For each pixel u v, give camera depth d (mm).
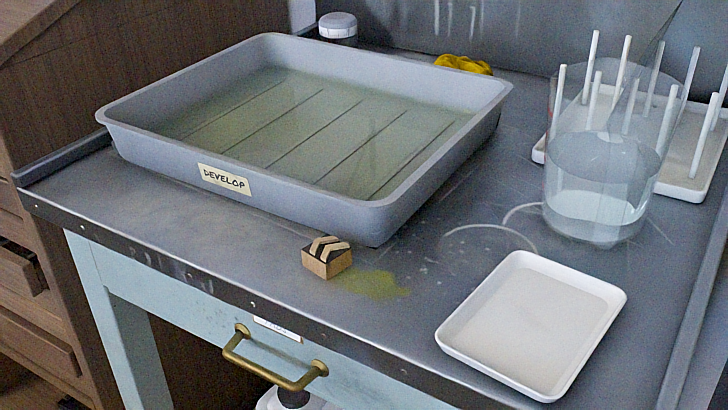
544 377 503
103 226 692
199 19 1050
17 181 748
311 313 573
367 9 1093
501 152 800
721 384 940
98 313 881
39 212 756
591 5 899
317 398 1046
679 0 838
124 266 770
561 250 638
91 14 883
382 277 611
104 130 832
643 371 511
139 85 986
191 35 1046
